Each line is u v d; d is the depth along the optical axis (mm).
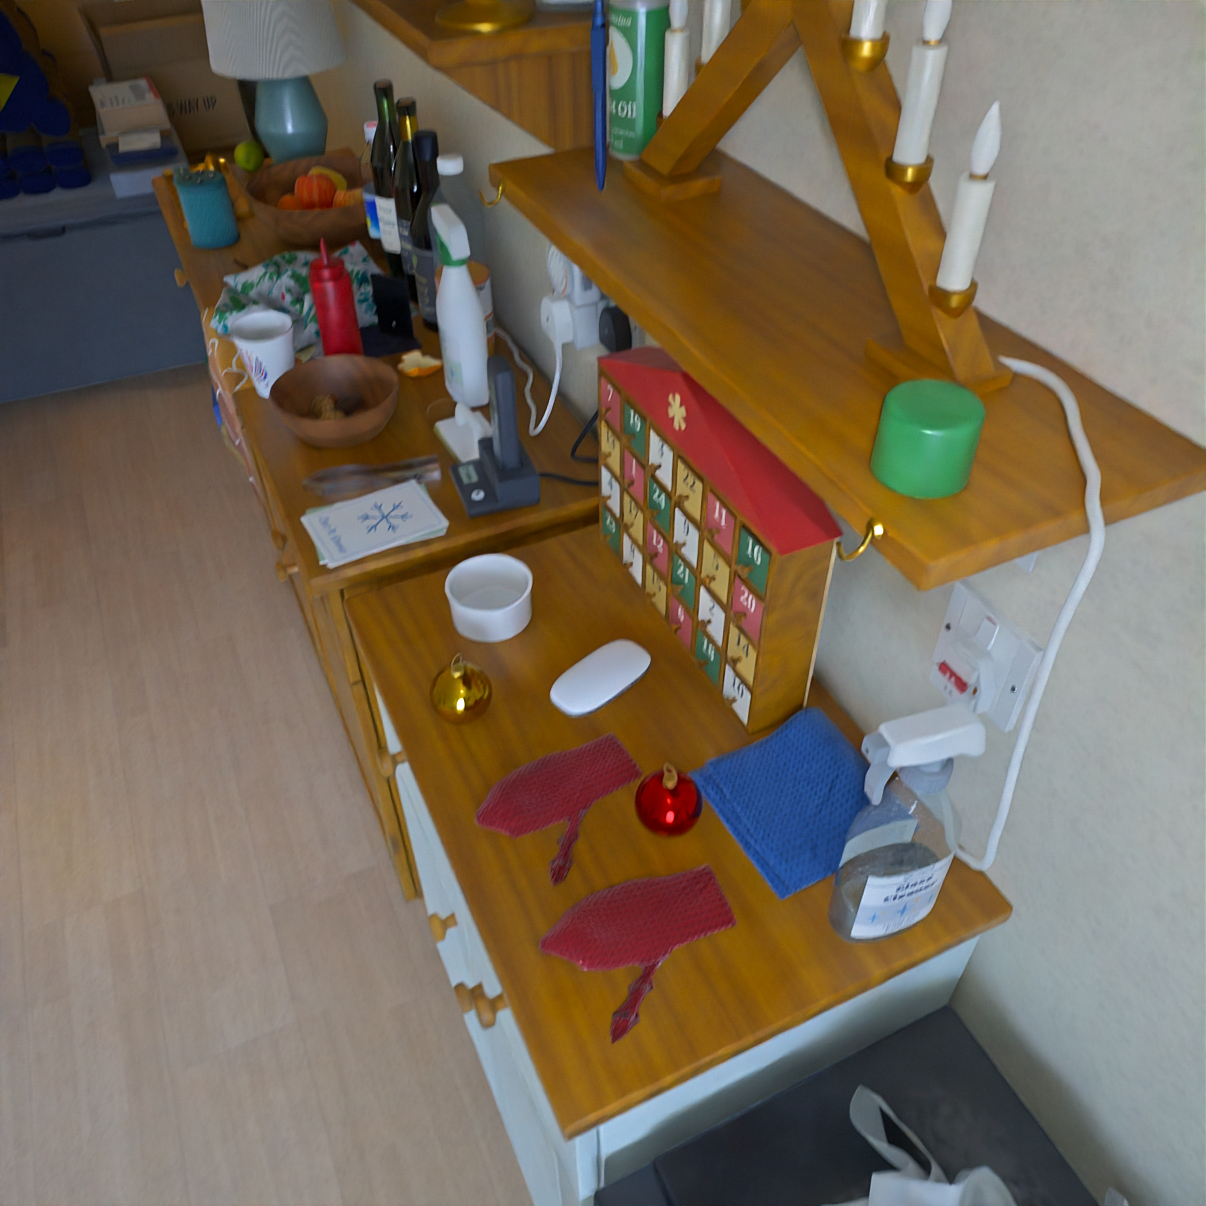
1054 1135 882
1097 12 533
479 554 1247
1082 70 551
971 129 634
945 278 568
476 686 949
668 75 775
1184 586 590
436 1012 1590
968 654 754
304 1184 1410
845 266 719
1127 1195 812
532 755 953
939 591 802
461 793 922
